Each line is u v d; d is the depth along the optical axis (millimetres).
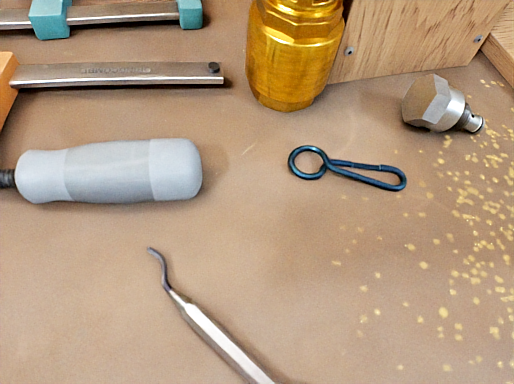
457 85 297
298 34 204
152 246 192
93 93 244
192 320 168
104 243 190
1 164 207
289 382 166
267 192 219
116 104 241
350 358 174
